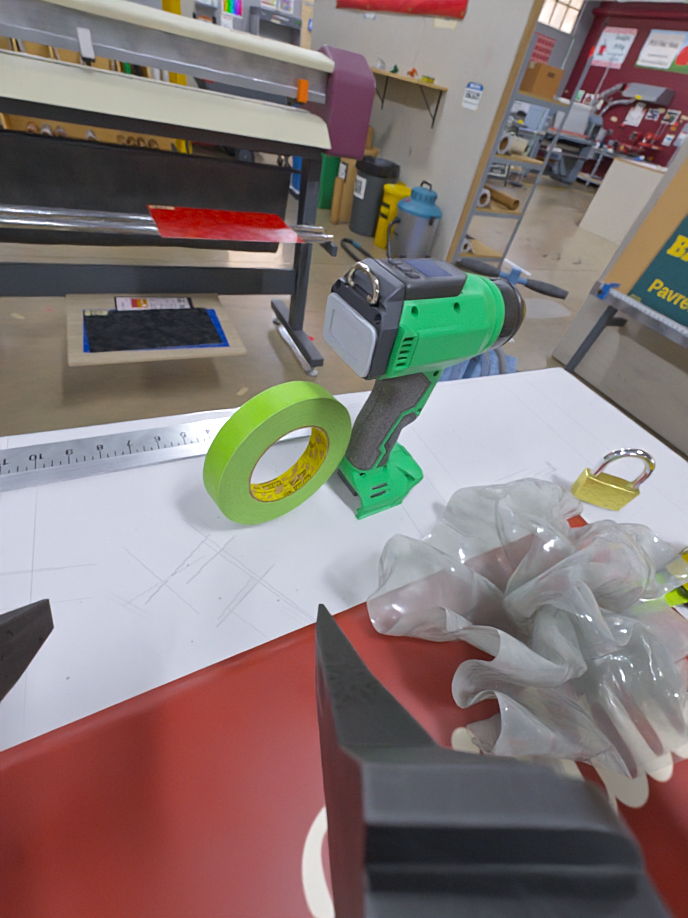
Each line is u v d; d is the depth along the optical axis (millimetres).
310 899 205
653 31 9522
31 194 1446
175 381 1846
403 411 331
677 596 378
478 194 3220
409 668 295
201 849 211
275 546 346
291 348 2235
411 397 323
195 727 247
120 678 258
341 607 319
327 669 84
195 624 289
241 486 299
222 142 1387
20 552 303
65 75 1128
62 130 3982
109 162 1450
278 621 302
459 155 3160
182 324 1603
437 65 3184
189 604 298
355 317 249
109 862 202
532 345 2865
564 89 11502
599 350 2493
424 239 3363
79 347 1383
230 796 227
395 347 249
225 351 1531
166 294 1758
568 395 633
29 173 1395
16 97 1079
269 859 213
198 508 359
